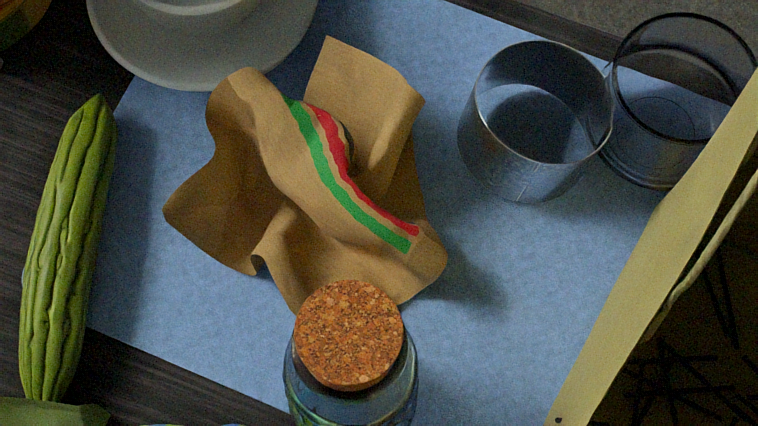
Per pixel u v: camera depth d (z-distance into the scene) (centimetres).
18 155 76.5
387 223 68.8
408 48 79.1
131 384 71.4
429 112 77.5
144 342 72.1
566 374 71.6
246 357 71.8
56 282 69.4
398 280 72.9
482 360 71.8
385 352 57.3
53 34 79.5
